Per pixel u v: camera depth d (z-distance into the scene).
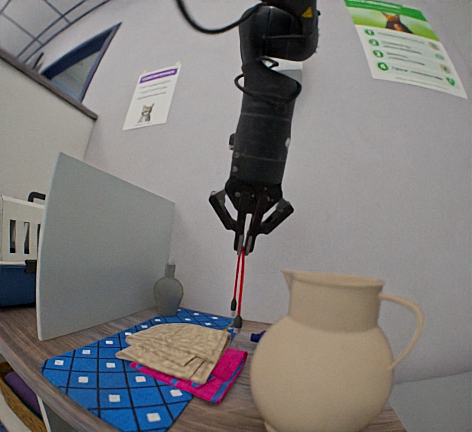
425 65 0.482
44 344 0.227
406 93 0.501
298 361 0.135
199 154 0.654
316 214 0.537
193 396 0.208
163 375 0.228
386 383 0.113
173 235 0.636
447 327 0.380
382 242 0.479
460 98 0.434
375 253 0.481
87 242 0.337
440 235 0.430
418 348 0.399
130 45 0.893
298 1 0.139
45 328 0.242
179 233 0.632
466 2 0.255
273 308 0.530
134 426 0.137
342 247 0.507
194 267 0.604
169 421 0.155
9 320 0.243
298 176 0.564
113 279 0.401
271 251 0.555
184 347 0.276
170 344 0.278
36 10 1.039
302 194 0.555
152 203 0.525
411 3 0.512
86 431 0.122
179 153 0.675
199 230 0.616
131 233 0.455
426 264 0.433
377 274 0.471
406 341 0.415
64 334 0.275
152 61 0.805
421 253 0.442
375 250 0.482
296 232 0.545
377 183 0.502
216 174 0.628
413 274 0.441
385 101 0.519
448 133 0.447
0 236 0.263
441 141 0.454
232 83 0.667
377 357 0.122
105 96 0.854
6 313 0.260
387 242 0.475
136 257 0.474
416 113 0.486
